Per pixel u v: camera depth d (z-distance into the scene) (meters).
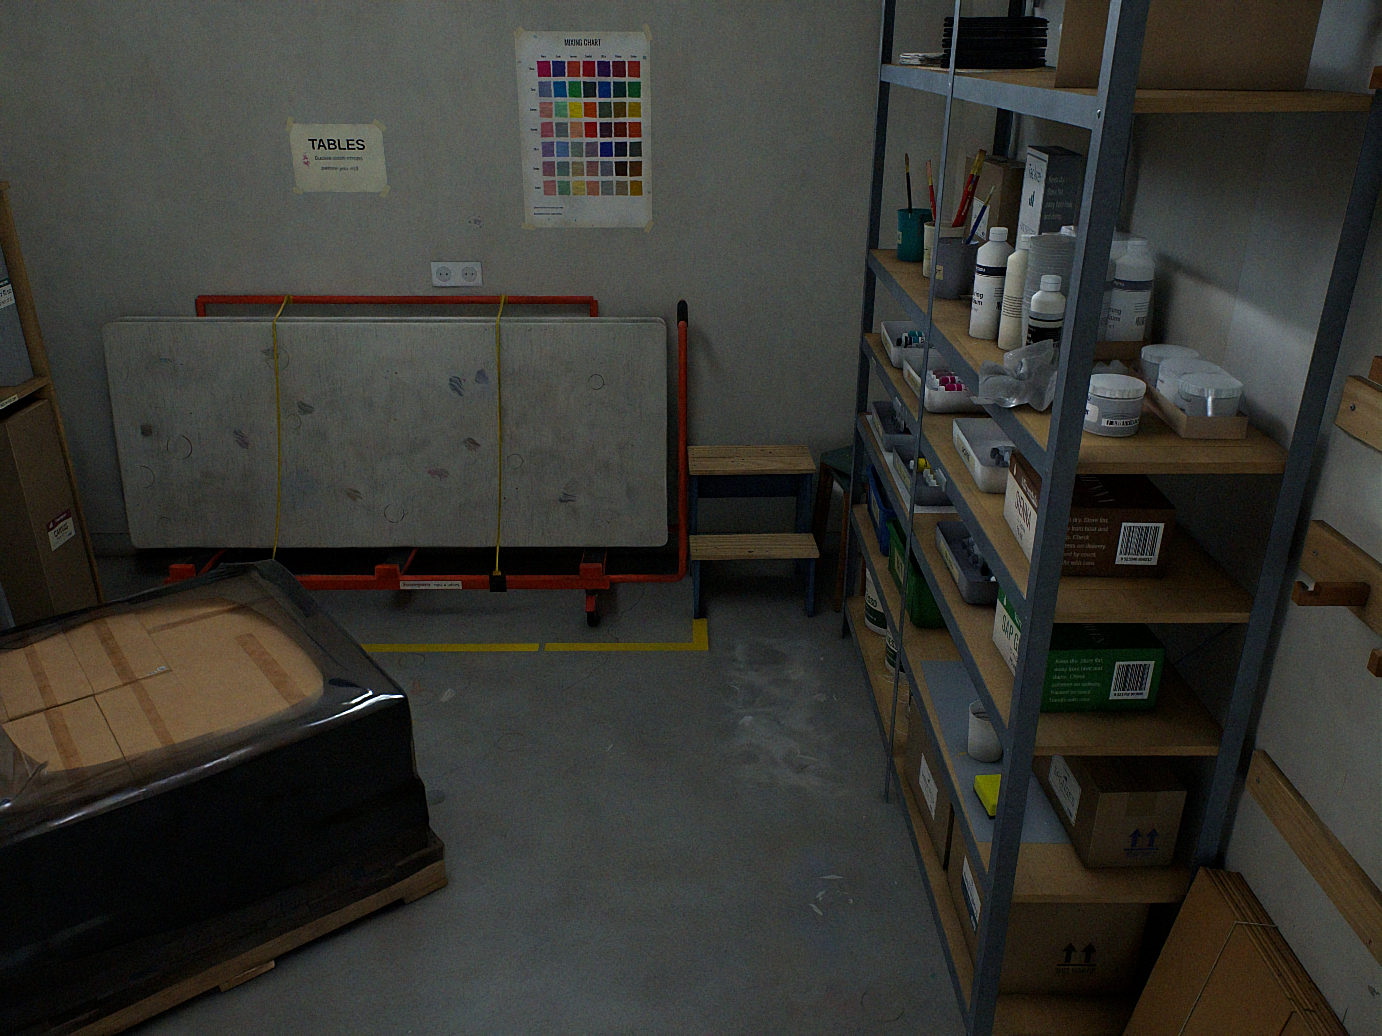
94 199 3.598
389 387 3.605
